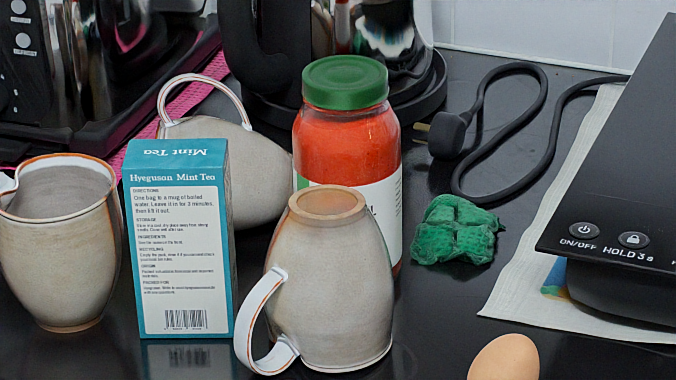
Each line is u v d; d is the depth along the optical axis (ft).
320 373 3.377
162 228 3.353
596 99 4.454
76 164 3.539
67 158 3.540
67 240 3.338
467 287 3.652
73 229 3.333
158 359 3.436
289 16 4.202
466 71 4.653
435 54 4.598
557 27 4.632
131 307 3.615
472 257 3.710
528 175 4.061
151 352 3.459
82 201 3.595
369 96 3.404
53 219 3.306
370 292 3.295
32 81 4.071
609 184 3.601
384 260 3.329
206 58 4.688
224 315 3.466
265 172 3.755
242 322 3.281
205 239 3.365
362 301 3.288
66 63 4.047
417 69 4.348
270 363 3.374
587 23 4.588
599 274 3.397
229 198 3.407
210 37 4.687
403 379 3.351
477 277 3.688
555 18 4.620
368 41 4.207
